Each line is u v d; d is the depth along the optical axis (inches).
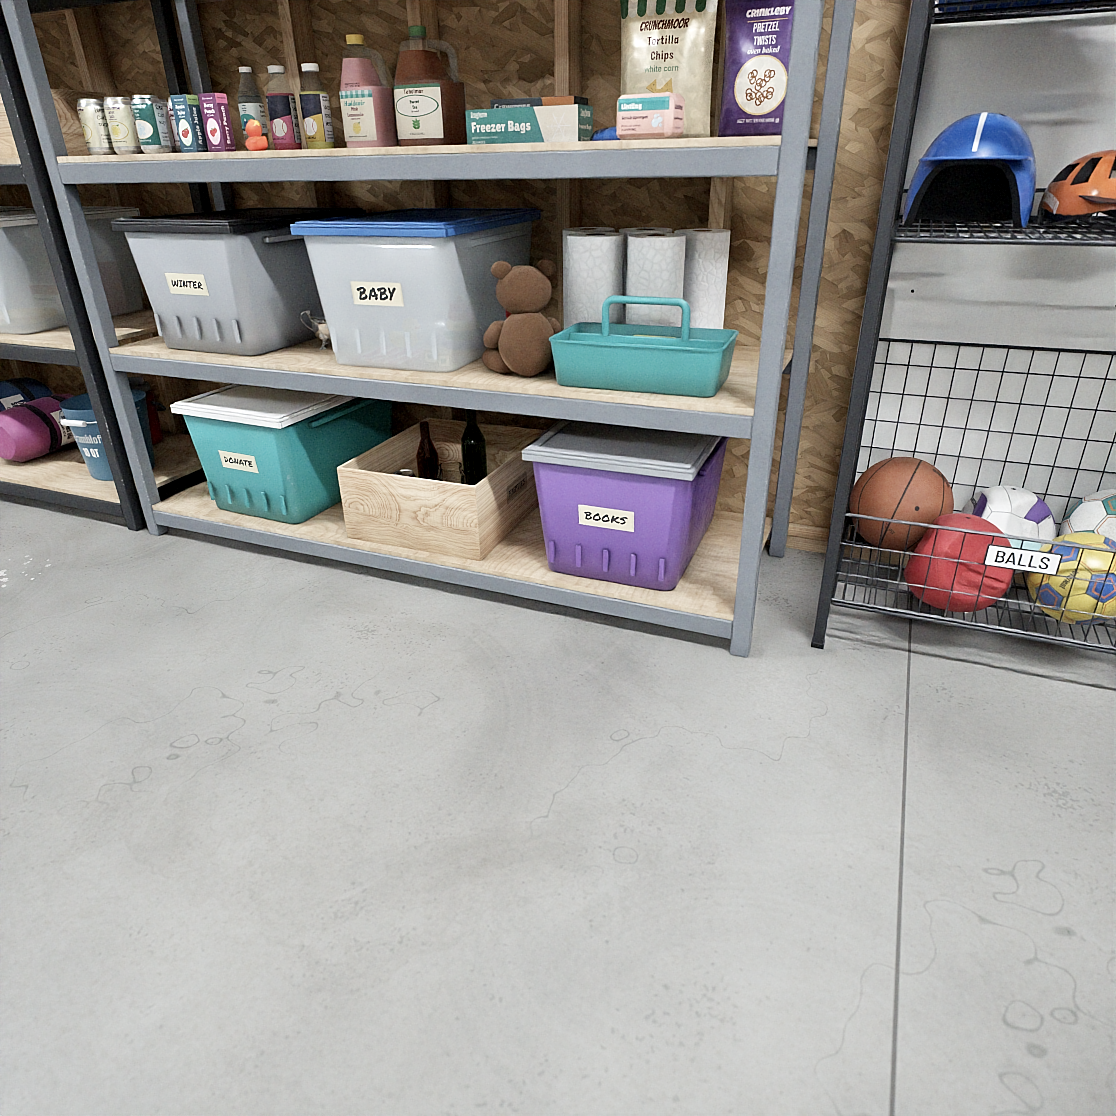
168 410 116.13
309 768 56.67
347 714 62.13
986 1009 39.86
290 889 47.24
